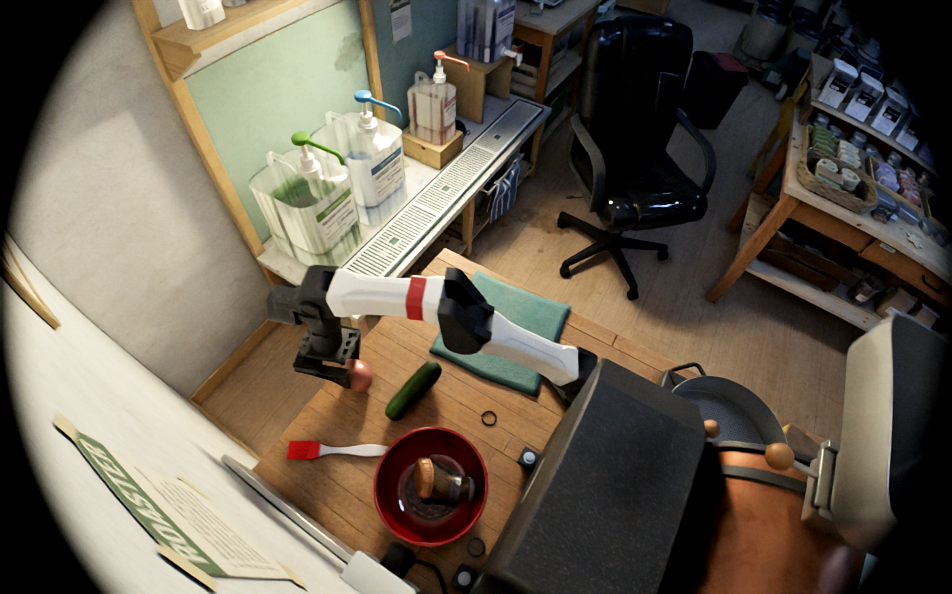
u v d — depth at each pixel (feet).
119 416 1.206
